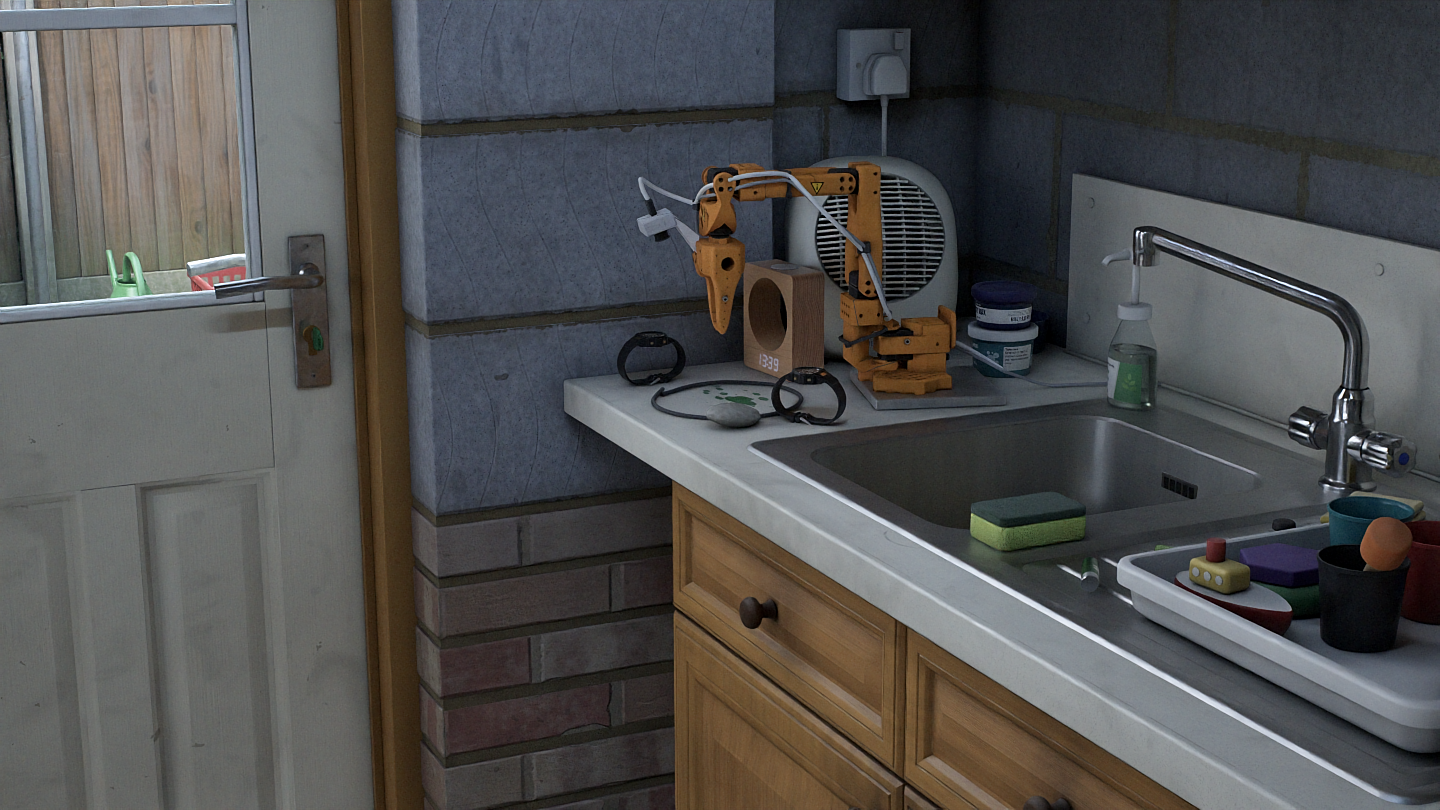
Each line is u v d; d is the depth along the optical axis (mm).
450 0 2279
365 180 2392
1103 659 1554
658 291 2462
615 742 2571
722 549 2130
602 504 2494
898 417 2255
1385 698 1382
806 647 1970
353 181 2427
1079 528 1822
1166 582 1601
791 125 2605
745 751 2128
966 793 1720
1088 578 1705
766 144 2479
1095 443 2251
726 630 2128
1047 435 2244
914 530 1851
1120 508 2231
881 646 1842
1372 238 2055
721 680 2153
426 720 2530
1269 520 1897
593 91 2372
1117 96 2433
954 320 2324
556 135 2365
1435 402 2001
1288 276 1975
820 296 2402
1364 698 1400
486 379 2394
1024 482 2241
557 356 2425
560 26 2339
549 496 2460
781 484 2007
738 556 2098
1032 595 1682
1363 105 2064
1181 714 1451
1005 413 2258
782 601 2005
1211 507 1920
